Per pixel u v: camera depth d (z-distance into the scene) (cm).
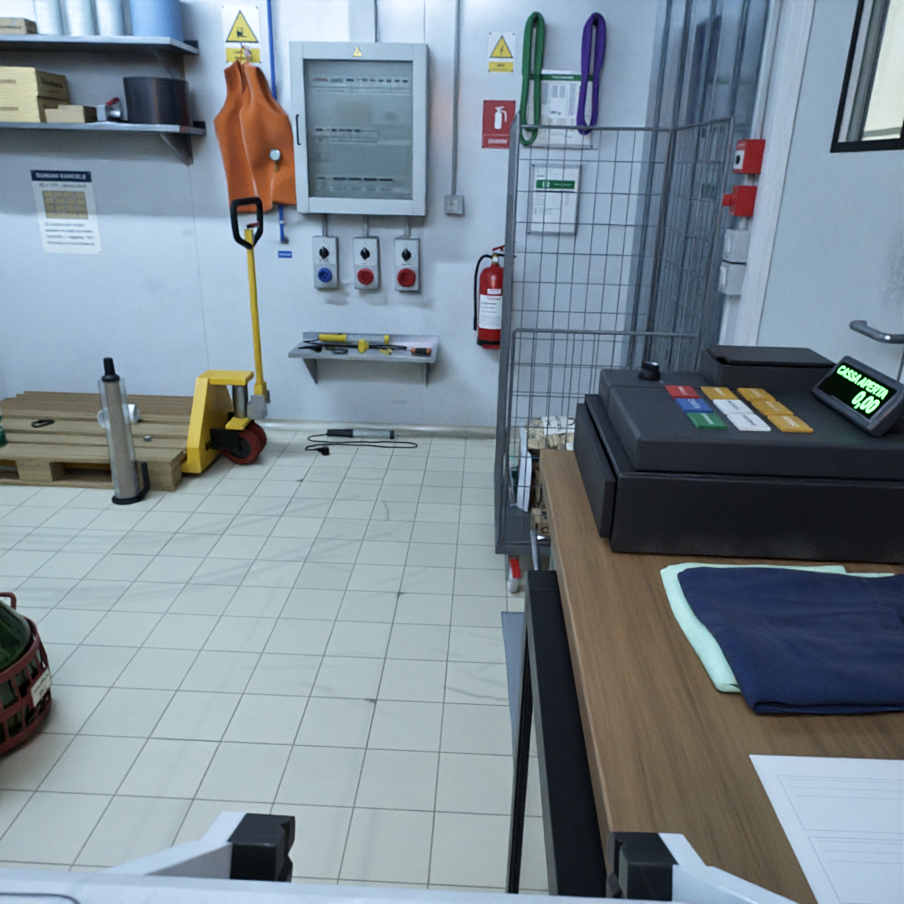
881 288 143.1
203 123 350.0
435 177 354.9
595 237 361.6
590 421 108.2
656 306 276.1
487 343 365.0
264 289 377.4
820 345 168.0
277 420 402.1
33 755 178.5
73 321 387.5
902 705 63.4
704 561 88.8
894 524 86.7
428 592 250.9
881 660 67.8
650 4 325.8
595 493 94.7
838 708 63.6
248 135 340.1
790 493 85.8
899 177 138.2
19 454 320.6
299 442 382.9
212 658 214.9
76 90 347.9
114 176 360.9
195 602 242.0
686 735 61.2
